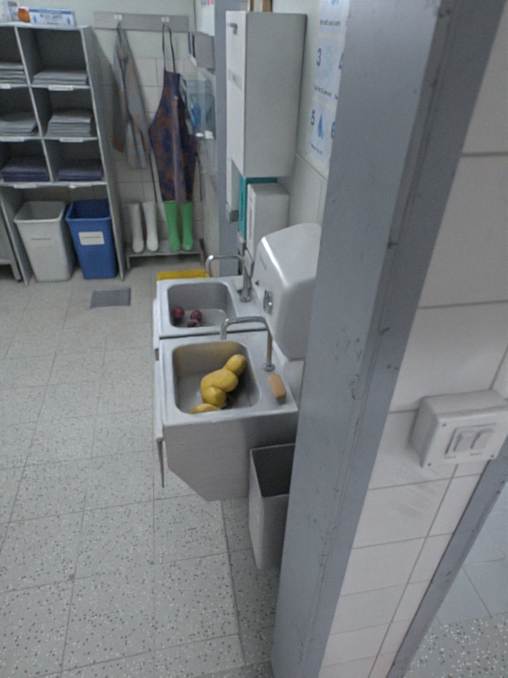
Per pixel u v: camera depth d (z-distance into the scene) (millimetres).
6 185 3181
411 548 895
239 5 2308
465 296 554
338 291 639
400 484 761
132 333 3140
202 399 1484
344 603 977
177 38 3341
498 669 1582
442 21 377
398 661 1223
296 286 828
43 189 3743
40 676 1525
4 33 3143
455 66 399
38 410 2509
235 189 1640
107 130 3586
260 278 989
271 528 1269
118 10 3191
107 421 2456
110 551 1868
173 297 1924
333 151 615
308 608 976
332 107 891
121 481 2144
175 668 1548
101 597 1723
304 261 875
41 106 3106
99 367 2828
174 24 3282
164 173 3837
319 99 957
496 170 467
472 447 642
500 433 645
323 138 952
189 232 4014
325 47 902
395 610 1050
